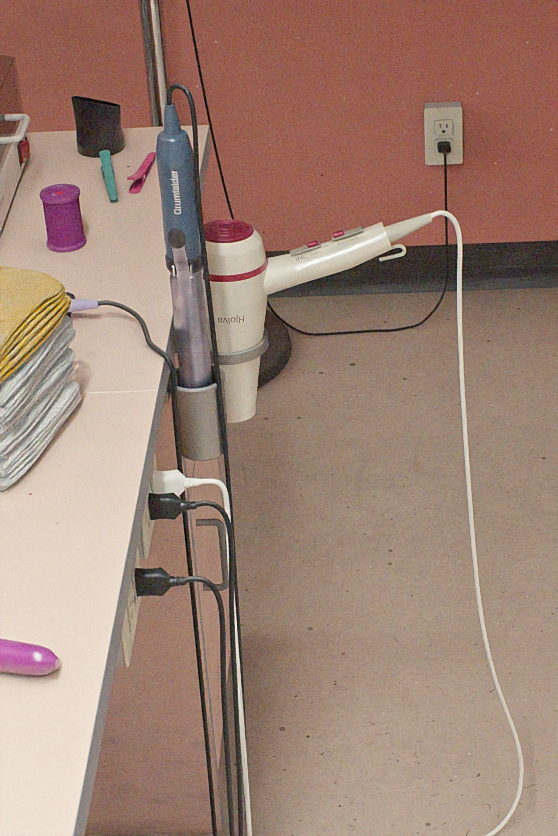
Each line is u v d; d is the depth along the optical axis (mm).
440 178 3651
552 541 2978
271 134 3617
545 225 3694
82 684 1372
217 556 2508
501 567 2925
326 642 2787
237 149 3636
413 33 3499
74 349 1829
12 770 1294
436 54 3519
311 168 3651
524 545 2973
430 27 3491
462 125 3556
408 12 3478
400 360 3527
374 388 3441
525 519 3037
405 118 3588
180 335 1848
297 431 3324
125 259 2001
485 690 2666
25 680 1380
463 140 3607
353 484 3161
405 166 3641
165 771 2395
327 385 3461
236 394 1987
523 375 3448
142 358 1804
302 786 2515
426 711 2634
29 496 1601
